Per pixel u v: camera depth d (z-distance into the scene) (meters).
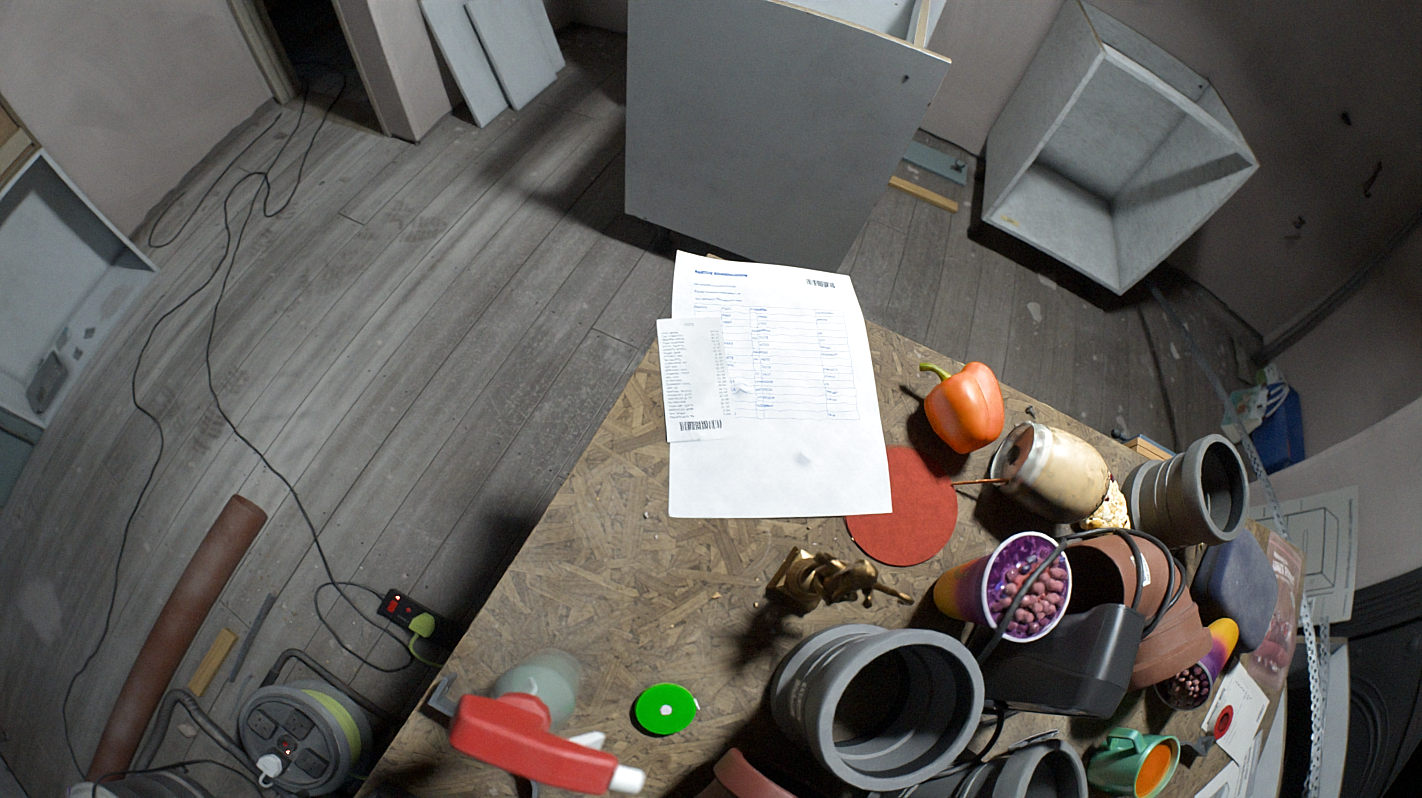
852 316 0.565
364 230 1.594
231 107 1.780
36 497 1.054
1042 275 1.543
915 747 0.278
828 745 0.258
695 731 0.359
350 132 1.852
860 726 0.353
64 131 1.120
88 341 1.347
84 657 0.824
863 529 0.446
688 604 0.419
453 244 1.562
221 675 0.899
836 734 0.351
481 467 1.228
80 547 1.003
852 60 0.773
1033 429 0.439
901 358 0.540
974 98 1.622
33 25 0.794
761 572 0.432
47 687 0.722
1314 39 0.502
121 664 0.848
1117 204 1.474
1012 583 0.305
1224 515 0.336
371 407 1.296
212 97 1.667
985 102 1.608
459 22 1.546
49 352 1.316
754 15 0.783
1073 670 0.234
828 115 0.892
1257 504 0.949
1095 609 0.258
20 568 0.911
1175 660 0.246
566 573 0.432
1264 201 1.054
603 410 1.308
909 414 0.507
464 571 1.101
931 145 1.861
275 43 1.750
